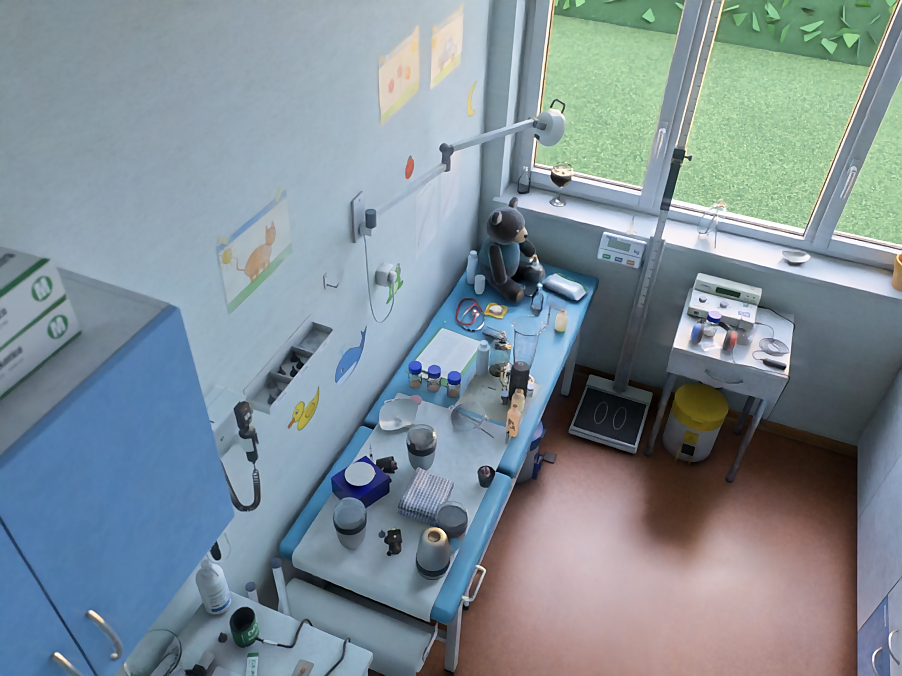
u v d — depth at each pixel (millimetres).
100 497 1134
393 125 2485
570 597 3099
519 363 2888
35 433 985
